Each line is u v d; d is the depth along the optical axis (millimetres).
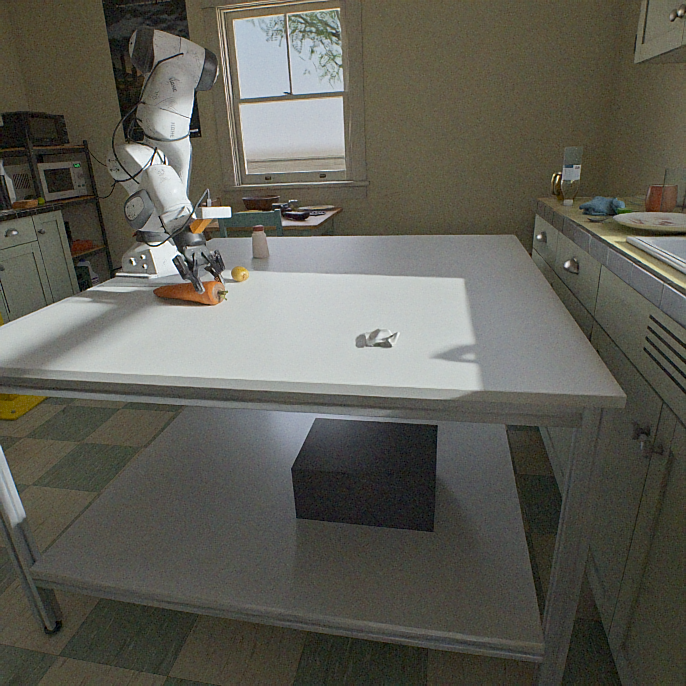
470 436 1656
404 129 3251
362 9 3036
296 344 986
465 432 1681
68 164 3529
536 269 1452
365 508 1269
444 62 3064
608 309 1165
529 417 785
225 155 3507
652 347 918
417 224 3463
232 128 3469
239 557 1208
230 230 2872
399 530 1269
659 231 1211
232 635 1266
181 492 1452
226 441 1699
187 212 1187
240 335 1049
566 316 1064
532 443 2007
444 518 1301
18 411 2441
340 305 1212
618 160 2879
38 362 962
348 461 1284
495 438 1638
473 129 3176
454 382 800
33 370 938
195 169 3604
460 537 1235
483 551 1189
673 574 820
